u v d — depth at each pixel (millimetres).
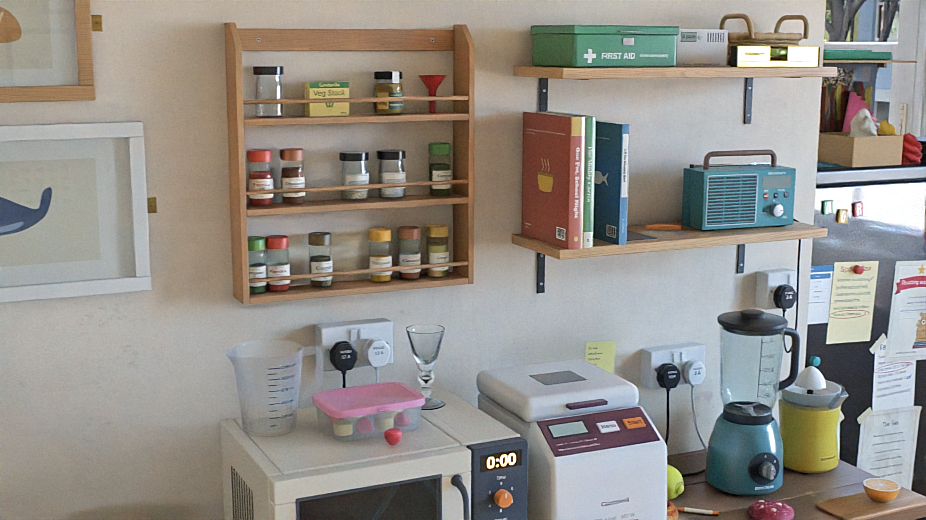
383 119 2138
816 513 2318
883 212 2939
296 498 1801
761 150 2467
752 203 2438
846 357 2971
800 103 2638
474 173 2320
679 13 2459
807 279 2738
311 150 2169
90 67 1955
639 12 2417
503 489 1964
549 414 2089
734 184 2414
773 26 2569
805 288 2740
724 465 2401
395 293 2292
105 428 2095
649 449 2071
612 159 2246
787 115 2628
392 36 2188
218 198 2110
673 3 2448
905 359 3060
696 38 2374
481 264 2362
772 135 2620
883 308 2996
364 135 2208
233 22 2028
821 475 2523
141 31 2002
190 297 2120
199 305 2129
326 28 2140
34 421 2039
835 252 2893
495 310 2395
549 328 2457
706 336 2639
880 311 2994
